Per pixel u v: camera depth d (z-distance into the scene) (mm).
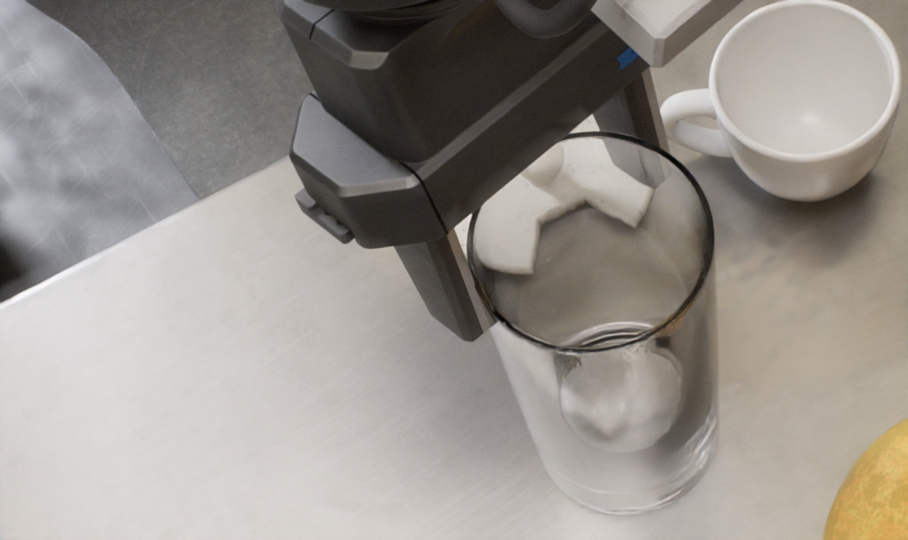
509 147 666
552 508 828
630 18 528
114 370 874
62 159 1661
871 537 742
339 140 669
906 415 826
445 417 849
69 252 1628
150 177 1646
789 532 813
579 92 673
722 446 830
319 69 655
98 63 1692
